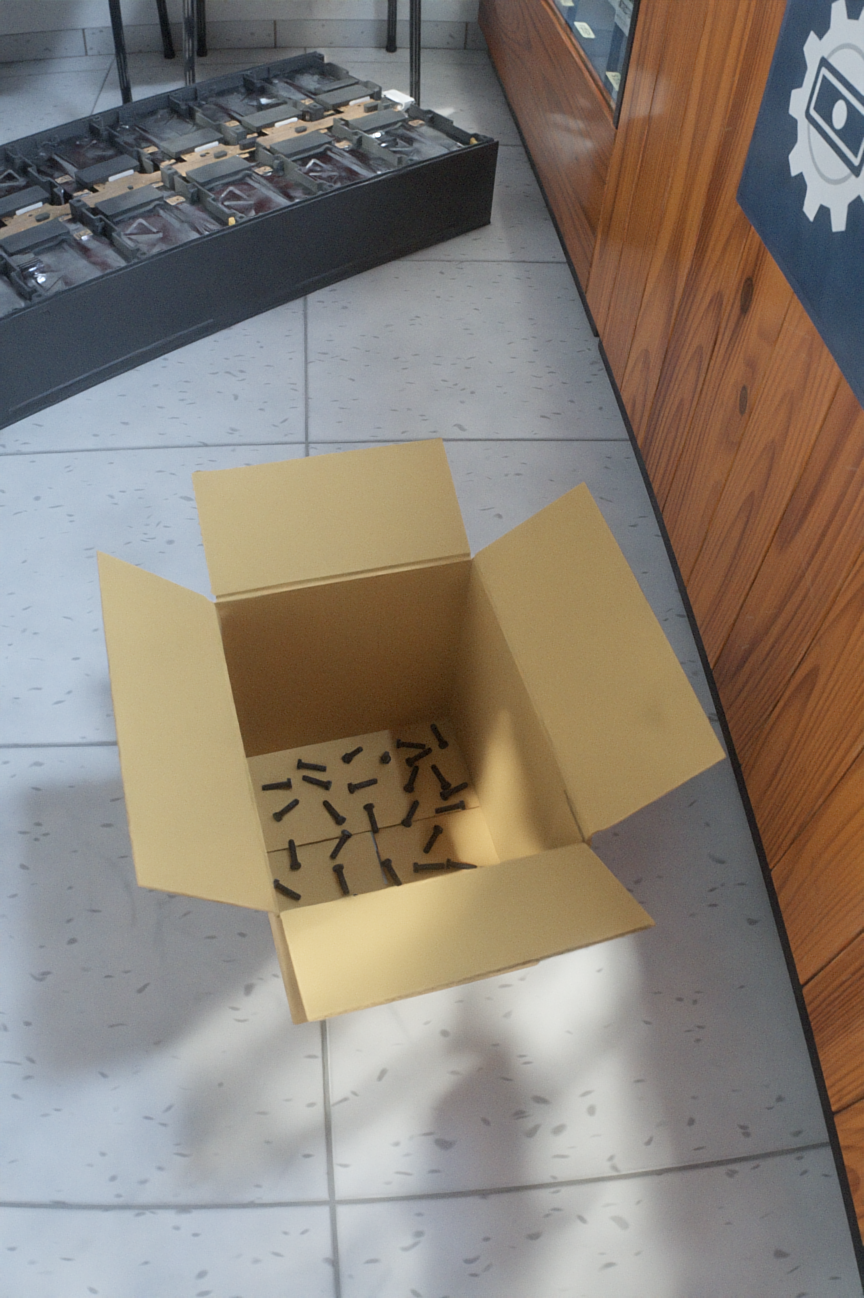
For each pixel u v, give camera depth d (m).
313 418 1.341
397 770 1.007
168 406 1.344
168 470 1.267
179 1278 0.711
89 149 1.549
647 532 1.241
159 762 0.650
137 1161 0.767
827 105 0.683
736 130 0.860
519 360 1.445
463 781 1.003
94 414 1.329
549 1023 0.862
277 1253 0.730
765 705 0.882
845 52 0.646
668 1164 0.786
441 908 0.643
